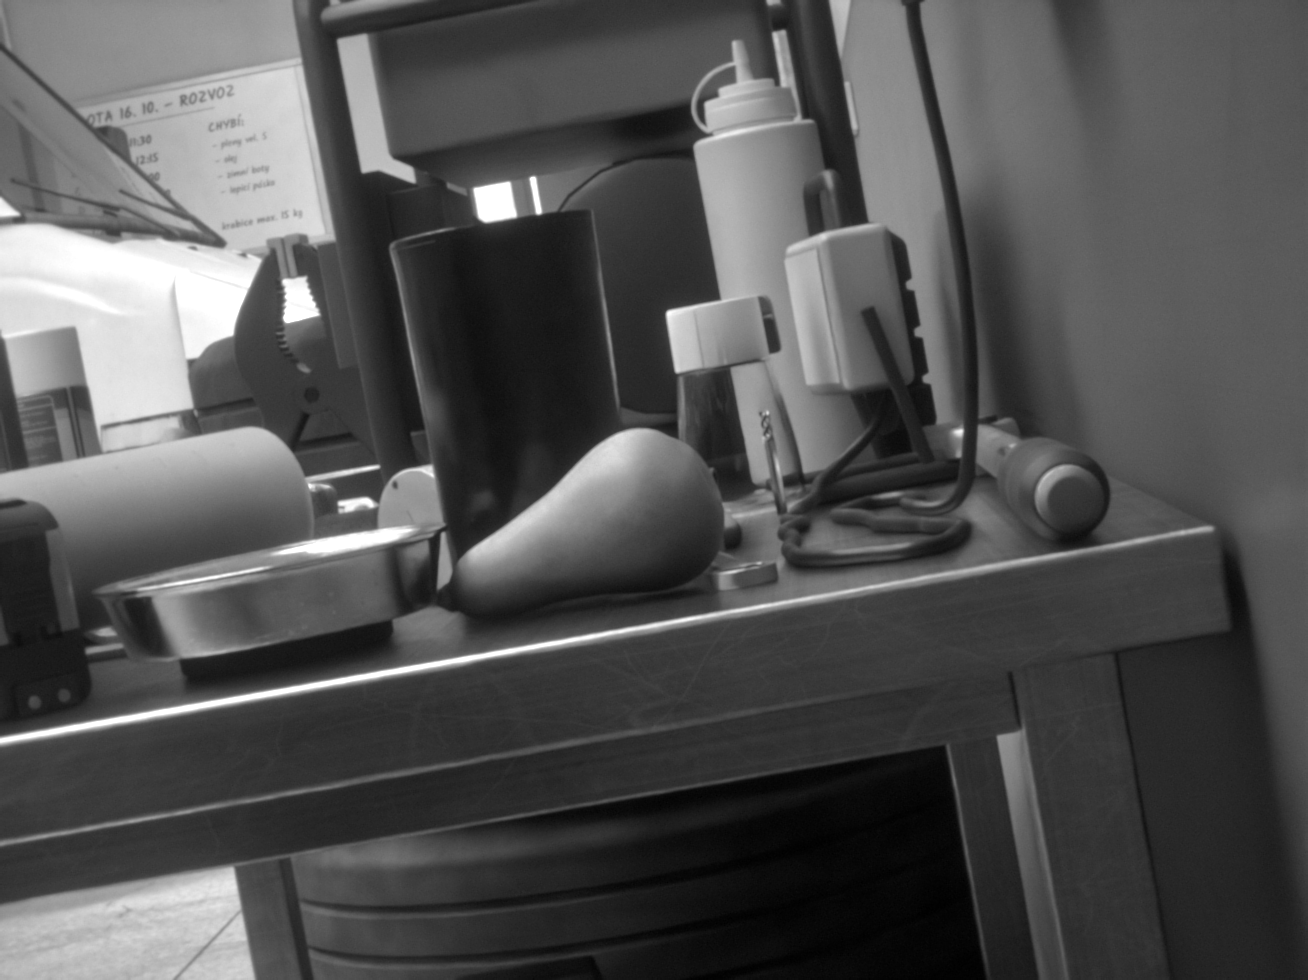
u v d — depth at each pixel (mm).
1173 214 967
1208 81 842
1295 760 910
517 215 13207
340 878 2396
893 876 2355
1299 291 753
